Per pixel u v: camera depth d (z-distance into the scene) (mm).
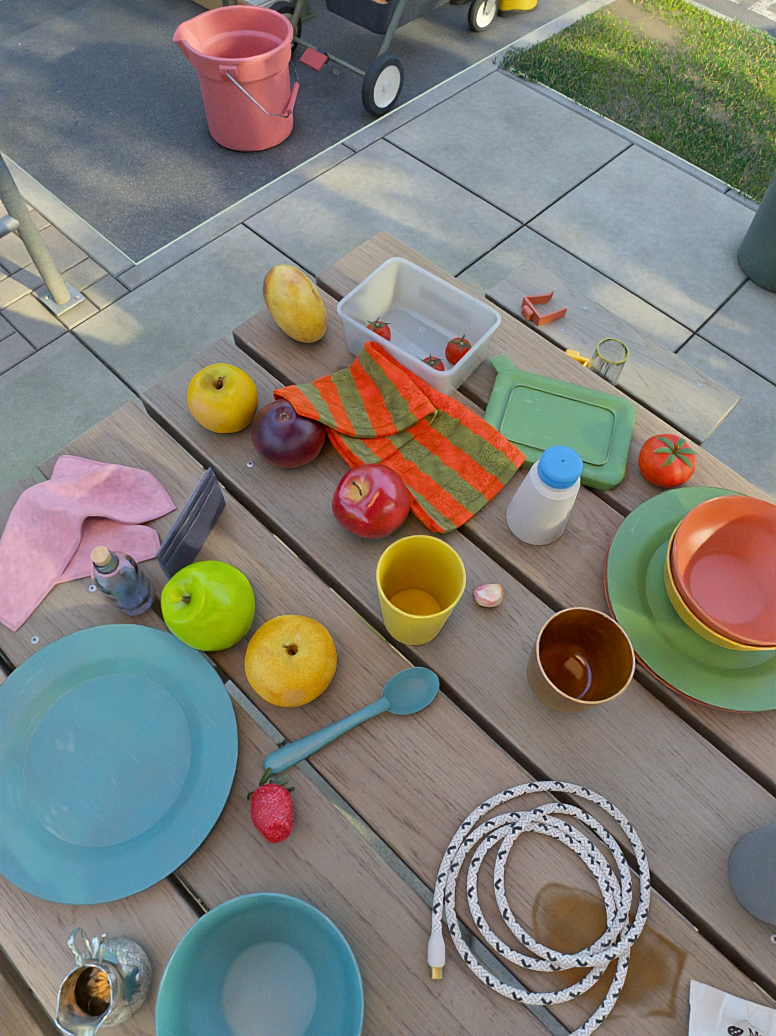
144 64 2368
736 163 2179
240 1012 493
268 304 744
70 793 561
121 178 2069
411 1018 497
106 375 1712
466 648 632
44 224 1969
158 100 2265
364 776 578
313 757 584
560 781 579
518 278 1274
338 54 2417
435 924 518
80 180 2062
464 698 612
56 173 2077
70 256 1908
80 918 522
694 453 690
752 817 568
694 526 635
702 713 608
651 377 1171
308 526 686
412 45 2457
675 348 1799
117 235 1949
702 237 2008
